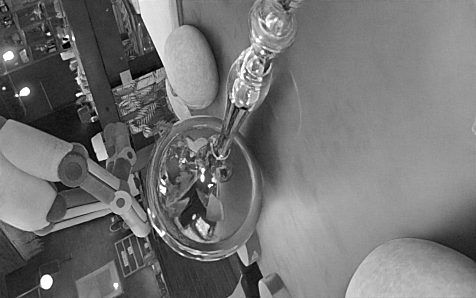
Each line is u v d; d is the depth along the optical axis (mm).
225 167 356
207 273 5770
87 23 1085
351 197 282
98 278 8179
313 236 363
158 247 5962
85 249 8478
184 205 396
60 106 10217
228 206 404
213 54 472
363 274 194
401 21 193
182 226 396
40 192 300
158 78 2686
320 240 352
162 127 3273
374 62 219
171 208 398
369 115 237
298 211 378
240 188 416
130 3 2435
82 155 313
